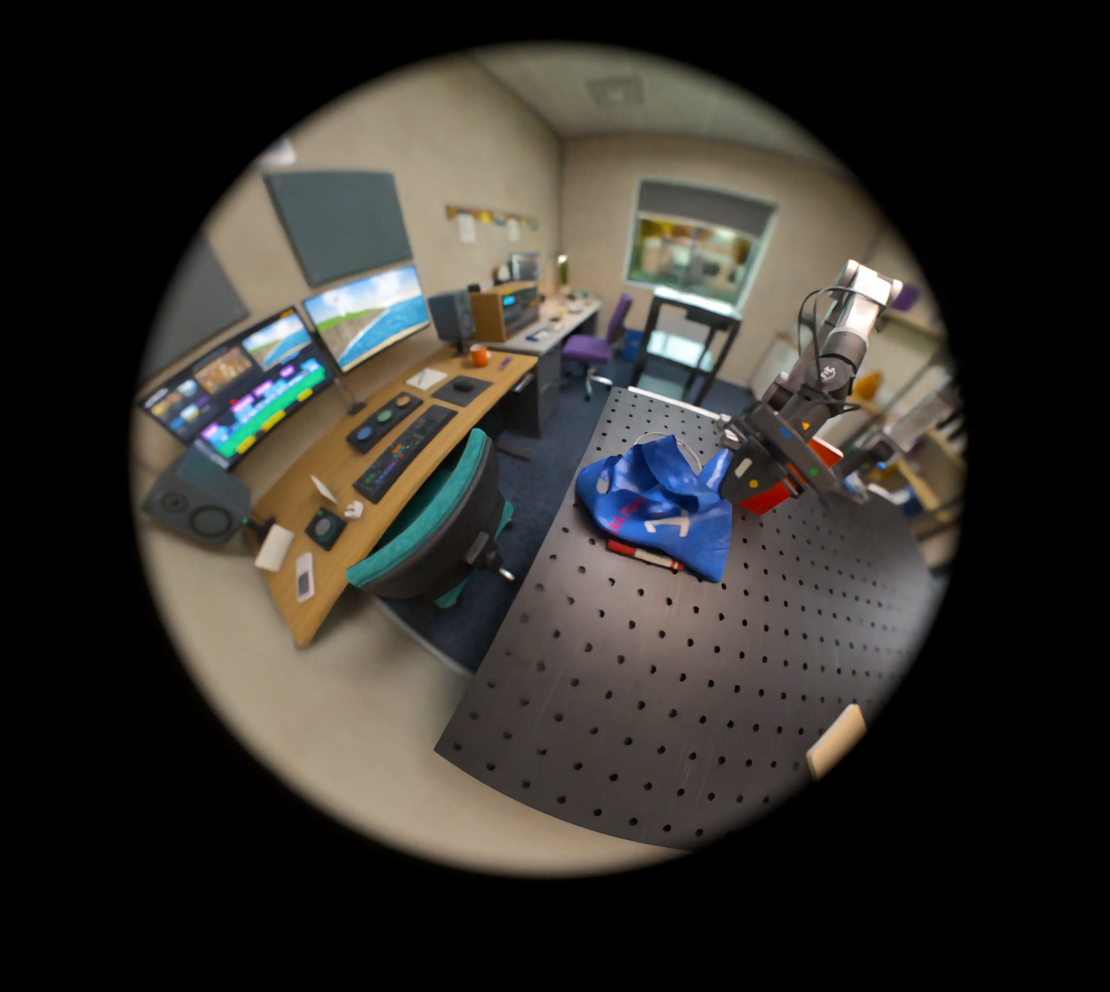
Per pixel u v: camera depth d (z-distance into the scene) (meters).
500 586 1.021
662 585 0.290
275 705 0.131
